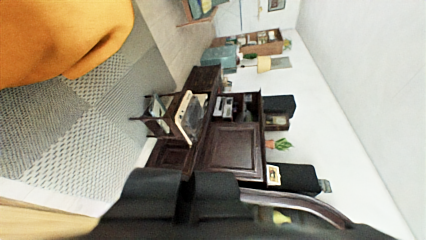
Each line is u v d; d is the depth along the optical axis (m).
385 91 1.394
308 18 3.264
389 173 1.356
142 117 1.269
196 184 0.056
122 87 1.262
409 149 1.184
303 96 2.394
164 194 0.051
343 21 2.026
